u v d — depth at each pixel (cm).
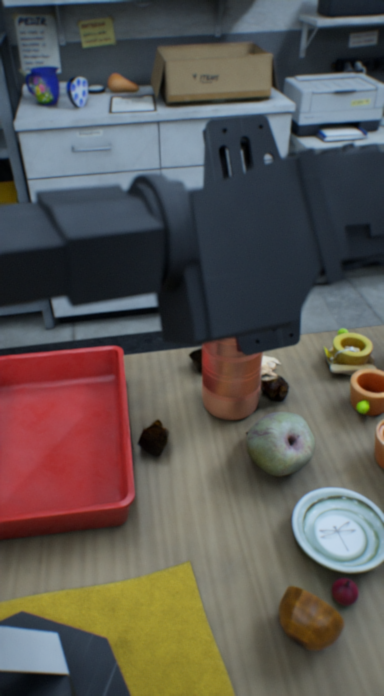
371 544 54.1
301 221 21.4
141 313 248.9
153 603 50.8
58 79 218.4
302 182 21.4
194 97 192.6
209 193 19.8
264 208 20.8
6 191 226.9
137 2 194.7
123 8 207.2
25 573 53.7
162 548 55.5
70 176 199.4
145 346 229.6
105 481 62.1
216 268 20.1
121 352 73.6
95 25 208.8
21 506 59.7
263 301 21.0
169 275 19.8
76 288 18.4
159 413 71.1
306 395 73.1
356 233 22.9
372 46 229.6
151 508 59.4
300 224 21.4
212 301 20.1
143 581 52.5
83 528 56.6
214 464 64.0
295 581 52.3
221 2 205.6
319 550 53.7
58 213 18.5
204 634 48.4
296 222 21.4
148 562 54.3
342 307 249.9
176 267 19.7
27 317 250.2
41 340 235.6
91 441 67.0
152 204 19.2
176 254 19.3
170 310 21.9
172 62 187.6
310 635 44.4
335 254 22.1
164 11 209.9
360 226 23.0
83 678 44.9
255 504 59.4
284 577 52.6
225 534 56.6
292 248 21.4
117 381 75.1
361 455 64.5
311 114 206.9
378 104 207.9
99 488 61.3
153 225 18.6
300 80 215.6
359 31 225.2
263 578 52.6
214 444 66.5
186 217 19.5
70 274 18.0
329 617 44.6
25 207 19.9
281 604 46.8
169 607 50.4
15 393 74.5
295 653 47.1
